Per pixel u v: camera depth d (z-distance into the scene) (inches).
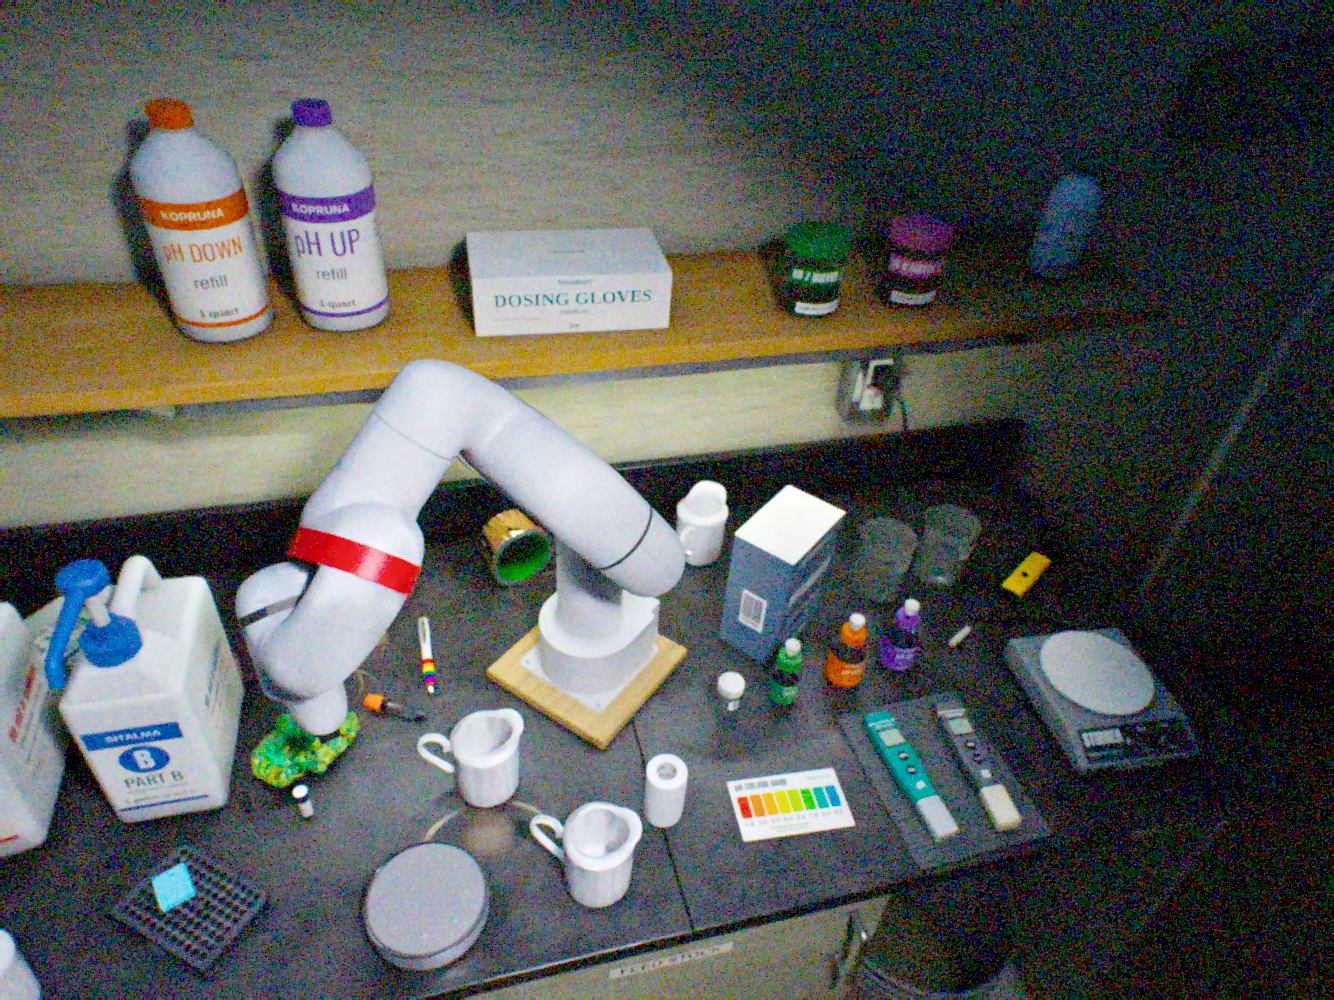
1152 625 81.70
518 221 43.65
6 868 37.61
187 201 33.41
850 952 44.43
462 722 39.99
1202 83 47.89
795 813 41.13
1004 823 40.56
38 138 36.90
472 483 51.79
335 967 34.98
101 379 34.61
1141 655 50.04
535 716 44.41
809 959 43.67
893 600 52.15
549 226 44.20
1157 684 46.20
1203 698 47.97
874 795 42.18
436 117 39.86
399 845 38.89
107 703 34.29
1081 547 71.69
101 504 47.41
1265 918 77.10
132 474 46.79
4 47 35.14
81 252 39.70
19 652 37.70
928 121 45.92
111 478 46.64
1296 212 55.92
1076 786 43.26
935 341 43.36
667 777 40.07
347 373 36.06
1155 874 52.42
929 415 58.59
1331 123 52.58
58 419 44.04
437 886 36.24
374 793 40.71
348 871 37.89
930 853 39.98
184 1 35.25
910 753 43.04
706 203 45.55
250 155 38.93
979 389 58.29
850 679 46.14
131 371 35.16
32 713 37.87
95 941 35.52
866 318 42.31
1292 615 86.62
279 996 34.15
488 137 40.92
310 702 31.88
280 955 35.23
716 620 50.07
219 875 36.93
